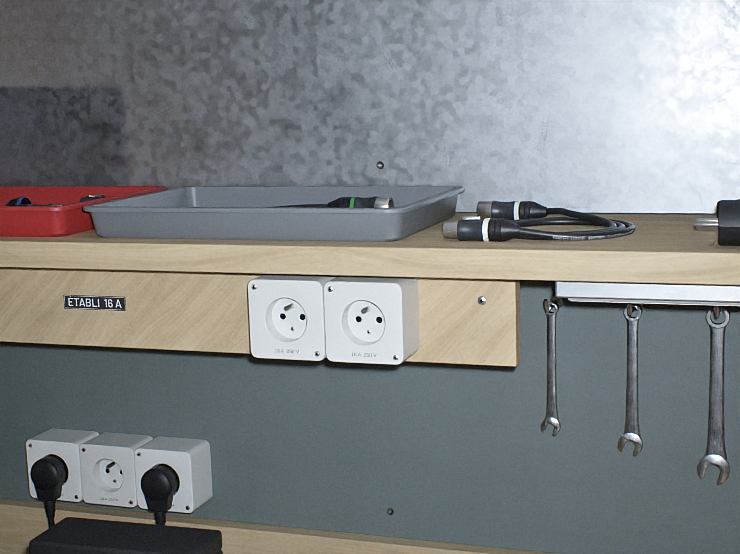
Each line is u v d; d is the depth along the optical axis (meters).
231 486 1.396
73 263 1.116
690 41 1.153
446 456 1.302
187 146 1.345
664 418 1.218
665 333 1.204
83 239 1.131
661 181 1.182
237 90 1.315
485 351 1.068
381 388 1.315
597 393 1.237
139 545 1.123
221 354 1.373
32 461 1.424
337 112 1.281
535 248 0.978
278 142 1.309
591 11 1.178
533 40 1.201
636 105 1.179
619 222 1.081
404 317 1.042
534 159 1.220
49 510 1.407
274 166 1.315
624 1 1.167
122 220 1.123
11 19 1.394
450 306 1.072
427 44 1.237
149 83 1.349
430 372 1.293
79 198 1.369
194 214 1.096
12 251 1.136
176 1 1.322
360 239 1.052
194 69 1.328
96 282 1.188
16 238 1.155
